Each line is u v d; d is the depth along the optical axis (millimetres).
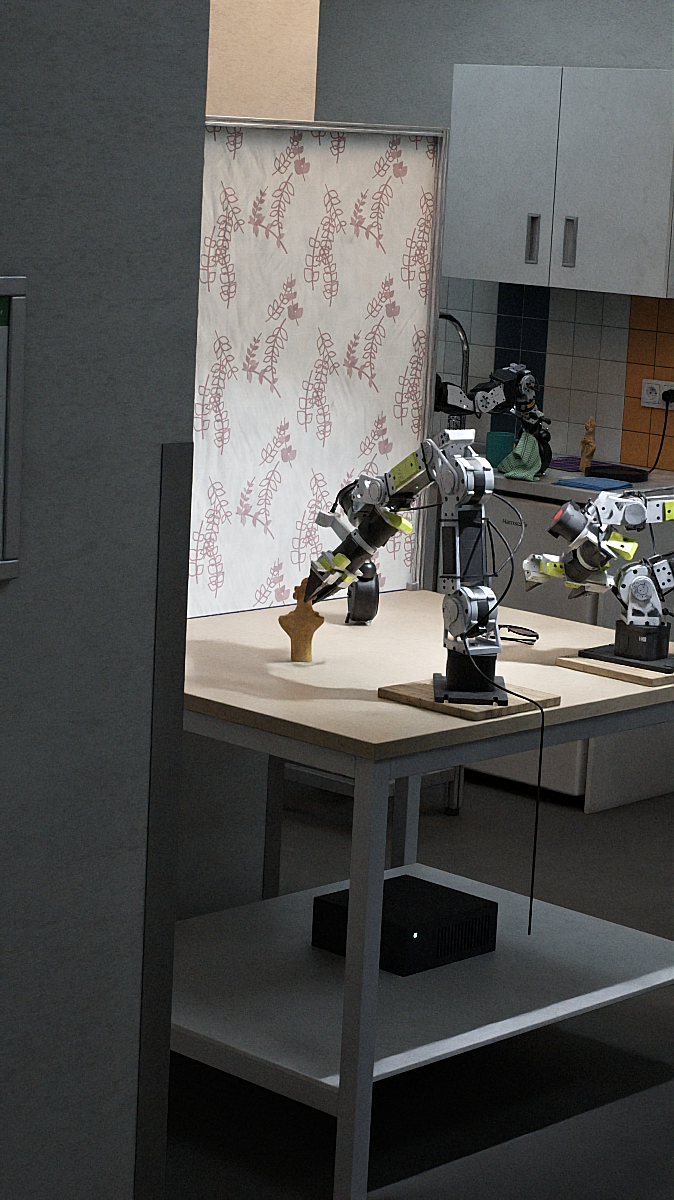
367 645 5139
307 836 6925
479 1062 5304
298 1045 4670
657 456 7636
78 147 2880
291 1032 4735
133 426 3008
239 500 5366
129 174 2942
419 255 5638
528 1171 4758
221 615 5374
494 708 4553
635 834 7110
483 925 5227
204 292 5203
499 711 4562
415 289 5646
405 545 5756
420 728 4447
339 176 5424
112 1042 3142
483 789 7516
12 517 2879
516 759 7442
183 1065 5203
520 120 7530
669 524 7369
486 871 6681
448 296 8191
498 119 7583
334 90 8433
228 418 5306
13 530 2883
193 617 5325
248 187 5244
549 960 5224
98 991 3111
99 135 2900
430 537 7587
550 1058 5347
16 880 2984
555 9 7814
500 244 7624
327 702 4612
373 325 5570
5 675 2923
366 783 4359
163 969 3185
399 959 5076
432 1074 5223
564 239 7465
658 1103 5127
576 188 7422
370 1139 4871
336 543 5595
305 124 5309
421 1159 4788
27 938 3011
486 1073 5244
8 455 2861
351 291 5505
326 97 8459
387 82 8280
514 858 6814
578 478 7324
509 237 7599
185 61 2979
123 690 3063
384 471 5668
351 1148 4466
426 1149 4836
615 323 7772
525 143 7527
